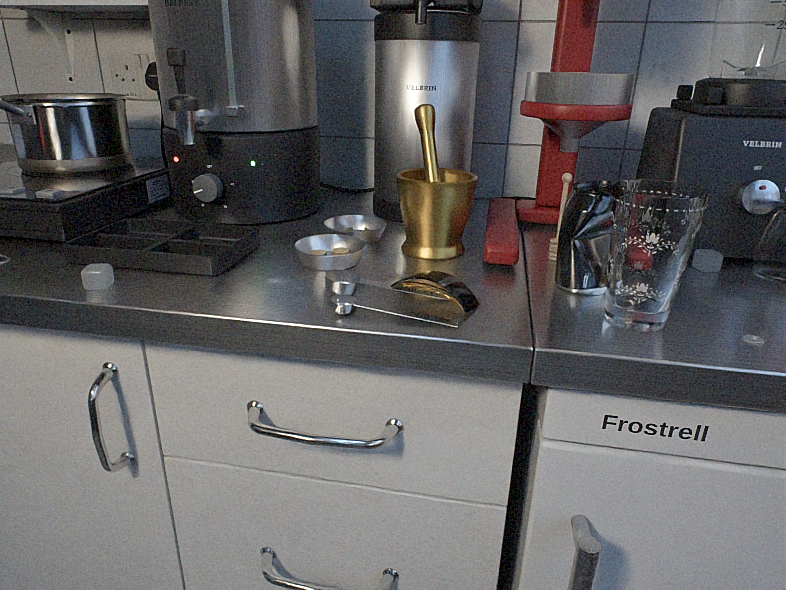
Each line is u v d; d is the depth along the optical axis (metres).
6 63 1.129
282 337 0.538
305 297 0.589
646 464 0.537
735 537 0.548
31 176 0.848
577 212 0.570
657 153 0.776
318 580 0.713
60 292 0.590
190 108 0.706
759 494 0.526
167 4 0.734
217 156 0.789
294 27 0.777
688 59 0.901
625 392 0.491
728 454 0.516
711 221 0.705
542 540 0.595
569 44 0.764
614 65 0.925
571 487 0.563
